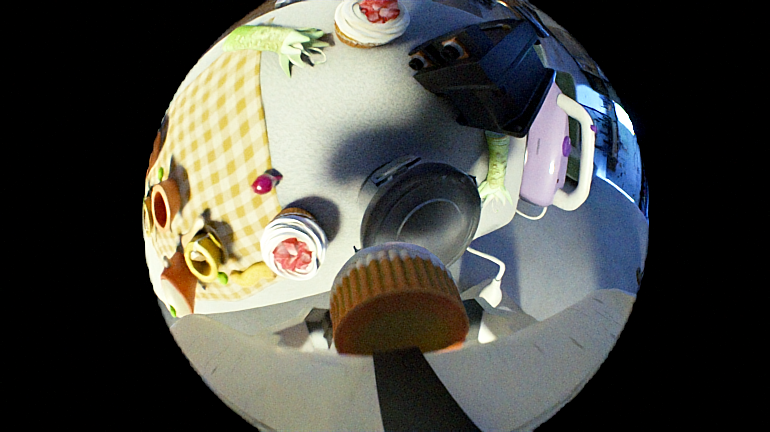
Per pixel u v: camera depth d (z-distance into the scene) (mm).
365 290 66
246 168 145
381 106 172
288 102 136
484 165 256
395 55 148
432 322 67
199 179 119
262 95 120
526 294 324
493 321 71
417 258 83
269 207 172
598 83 1351
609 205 555
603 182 830
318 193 189
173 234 113
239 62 86
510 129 141
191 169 108
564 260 372
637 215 391
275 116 137
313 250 169
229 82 93
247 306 208
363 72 148
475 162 247
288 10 71
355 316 62
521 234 491
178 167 94
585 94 1757
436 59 123
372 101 166
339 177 190
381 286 66
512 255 428
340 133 170
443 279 76
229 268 175
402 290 63
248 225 169
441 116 199
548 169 267
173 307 66
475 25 75
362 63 143
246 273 179
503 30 87
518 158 280
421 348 68
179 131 76
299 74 126
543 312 275
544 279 343
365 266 80
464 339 71
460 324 69
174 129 67
